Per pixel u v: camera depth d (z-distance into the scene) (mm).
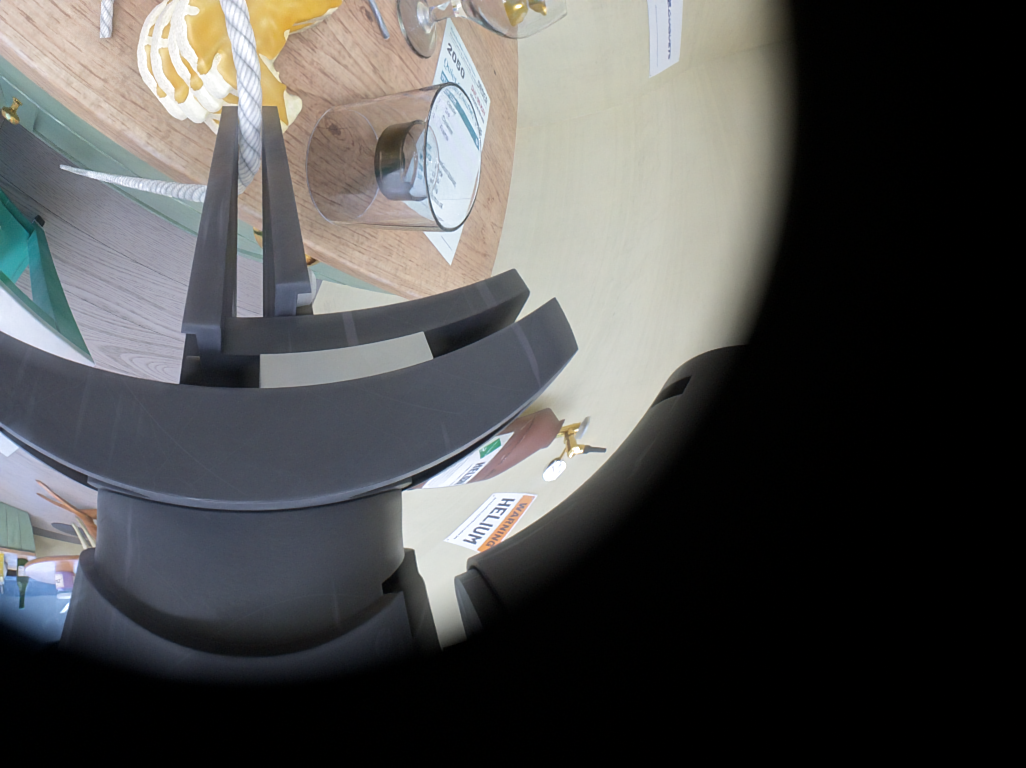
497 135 450
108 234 1000
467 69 405
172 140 203
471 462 198
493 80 461
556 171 728
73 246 936
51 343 230
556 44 615
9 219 672
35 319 228
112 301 964
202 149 212
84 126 360
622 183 437
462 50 403
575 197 622
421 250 313
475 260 385
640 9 283
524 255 700
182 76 170
